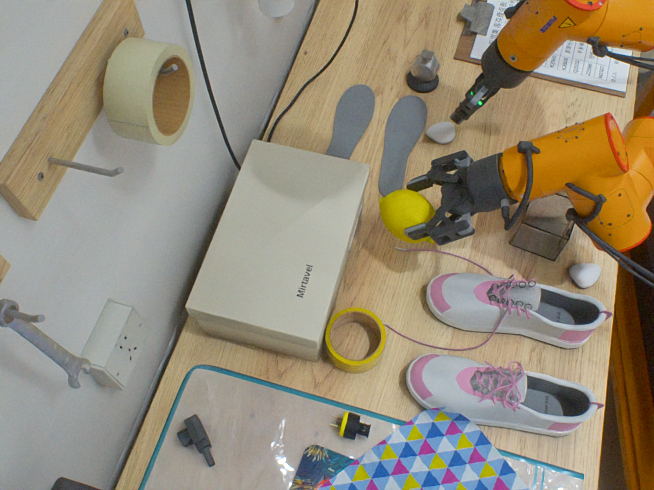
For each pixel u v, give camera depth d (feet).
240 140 3.769
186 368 3.295
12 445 2.204
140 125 2.041
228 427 3.154
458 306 3.253
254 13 3.469
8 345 2.033
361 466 3.046
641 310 5.369
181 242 3.253
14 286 1.985
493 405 2.959
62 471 2.614
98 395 2.759
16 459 2.252
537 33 2.893
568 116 4.011
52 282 2.186
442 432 3.118
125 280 2.732
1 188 1.770
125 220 2.593
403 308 3.433
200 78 2.975
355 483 3.012
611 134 2.622
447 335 3.361
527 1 2.908
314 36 4.347
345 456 3.072
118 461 3.171
